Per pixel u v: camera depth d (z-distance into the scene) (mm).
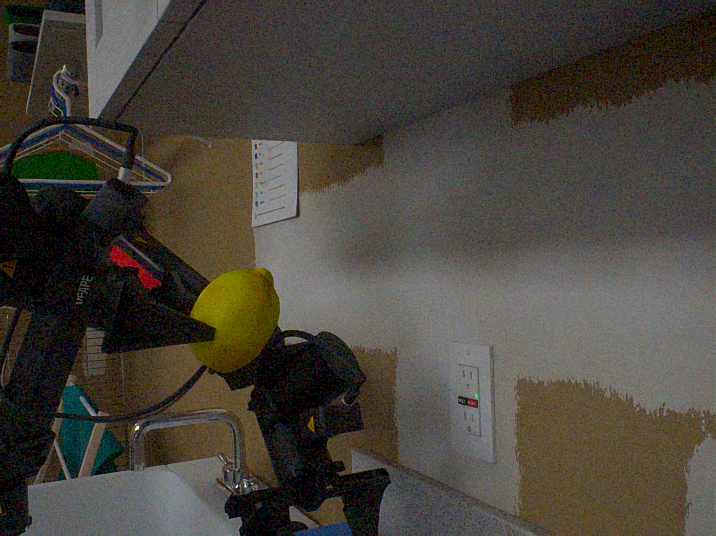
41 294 603
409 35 504
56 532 1294
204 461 1430
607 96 554
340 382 682
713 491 482
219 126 795
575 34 514
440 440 780
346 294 977
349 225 962
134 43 537
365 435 940
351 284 963
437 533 757
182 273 776
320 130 837
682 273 499
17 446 869
